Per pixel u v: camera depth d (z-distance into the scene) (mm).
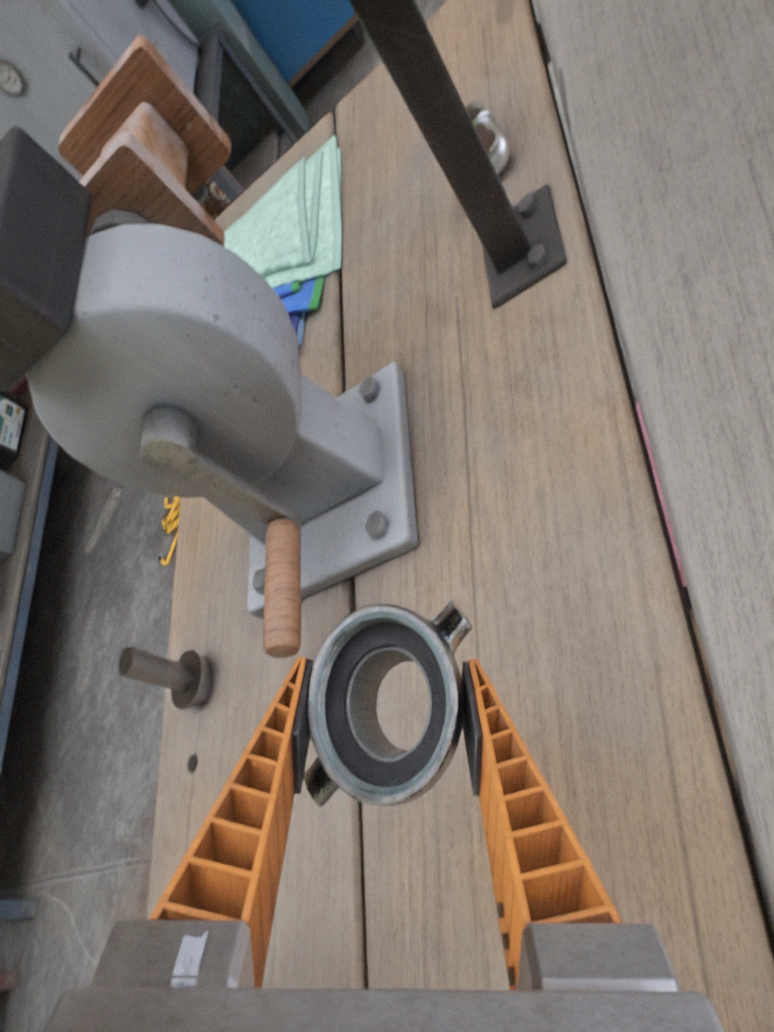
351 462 361
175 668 421
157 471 342
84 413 299
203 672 429
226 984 100
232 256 283
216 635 454
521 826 144
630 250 337
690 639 267
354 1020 87
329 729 185
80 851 1761
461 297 403
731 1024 220
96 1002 89
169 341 267
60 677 2106
